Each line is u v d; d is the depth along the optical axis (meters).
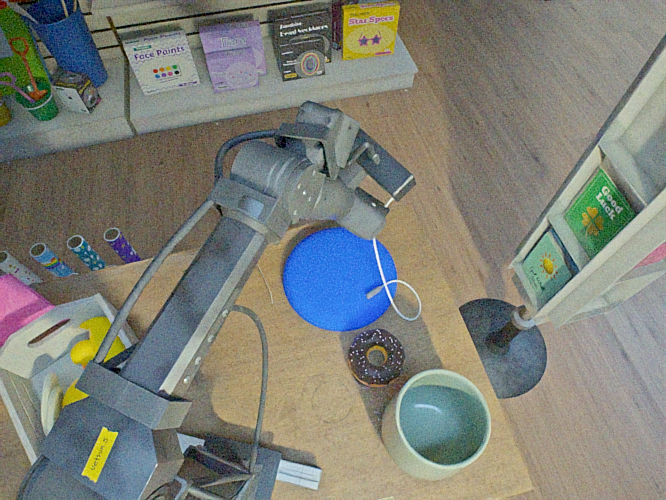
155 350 0.304
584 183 0.937
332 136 0.391
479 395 0.612
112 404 0.285
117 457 0.278
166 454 0.291
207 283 0.323
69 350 0.794
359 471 0.704
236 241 0.336
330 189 0.437
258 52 2.269
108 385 0.289
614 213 0.863
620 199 0.840
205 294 0.320
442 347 0.814
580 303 1.040
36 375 0.769
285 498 0.683
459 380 0.632
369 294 0.821
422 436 0.723
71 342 0.783
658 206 0.747
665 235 0.768
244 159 0.352
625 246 0.865
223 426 0.738
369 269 0.862
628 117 0.770
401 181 0.449
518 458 0.715
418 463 0.584
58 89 2.083
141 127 2.289
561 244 1.047
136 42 2.076
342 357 0.802
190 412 0.749
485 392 0.771
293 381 0.779
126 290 0.868
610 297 1.150
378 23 2.313
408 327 0.834
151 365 0.300
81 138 2.230
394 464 0.710
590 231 0.941
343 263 0.868
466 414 0.705
